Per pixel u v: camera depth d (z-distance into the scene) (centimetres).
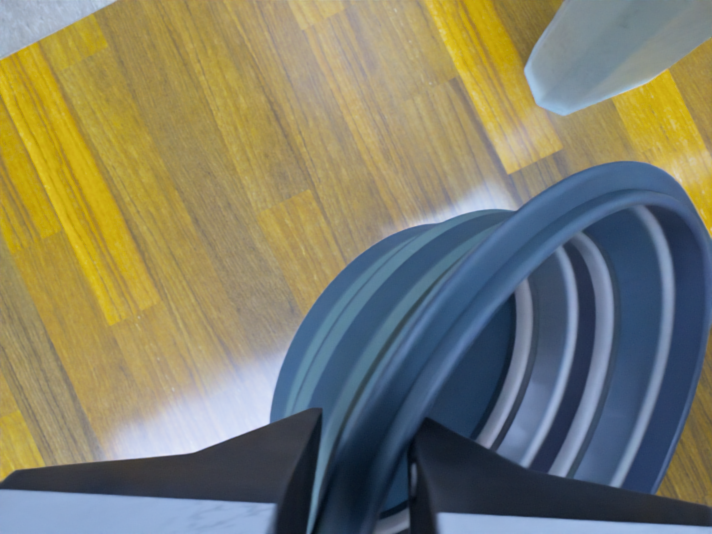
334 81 31.5
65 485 7.6
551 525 6.8
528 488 8.1
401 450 10.7
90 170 32.1
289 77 31.6
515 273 11.5
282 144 31.6
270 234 31.7
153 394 32.0
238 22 31.7
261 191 31.7
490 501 7.6
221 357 31.8
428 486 8.0
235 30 31.7
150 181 31.9
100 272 32.1
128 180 32.0
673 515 7.5
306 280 31.6
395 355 10.7
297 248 31.6
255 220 31.7
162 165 31.9
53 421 32.2
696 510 7.6
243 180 31.7
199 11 31.8
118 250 32.0
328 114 31.5
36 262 32.2
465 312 11.3
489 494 7.8
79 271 32.1
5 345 32.3
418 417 10.7
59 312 32.2
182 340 31.9
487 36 31.1
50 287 32.2
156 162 31.9
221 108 31.7
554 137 31.0
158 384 32.0
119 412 32.1
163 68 31.9
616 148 30.8
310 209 31.6
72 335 32.1
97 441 32.1
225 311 31.8
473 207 31.2
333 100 31.5
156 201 31.9
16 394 32.3
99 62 32.0
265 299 31.7
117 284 32.0
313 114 31.5
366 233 31.4
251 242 31.7
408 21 31.3
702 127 30.7
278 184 31.6
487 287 11.5
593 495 7.9
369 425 10.7
